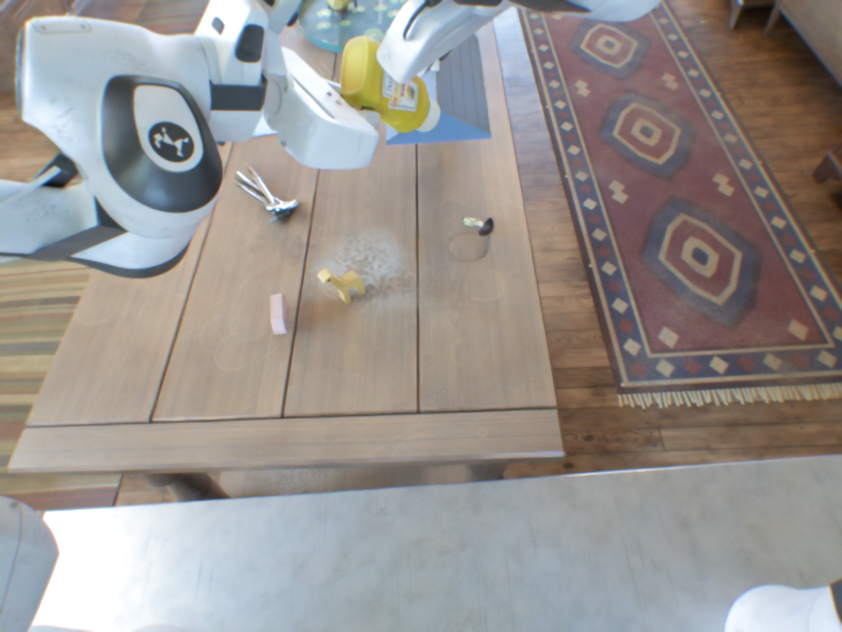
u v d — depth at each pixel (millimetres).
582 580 628
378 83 575
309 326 844
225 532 691
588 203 1990
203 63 445
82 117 385
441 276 881
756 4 2489
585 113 2296
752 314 1664
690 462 1425
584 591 621
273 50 487
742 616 575
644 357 1608
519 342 798
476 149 1057
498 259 892
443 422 734
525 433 716
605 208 1969
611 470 1429
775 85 2315
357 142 505
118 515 714
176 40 445
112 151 380
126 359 834
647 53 2518
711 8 2713
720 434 1462
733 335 1627
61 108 384
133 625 637
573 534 657
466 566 646
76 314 894
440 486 703
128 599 654
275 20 464
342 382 782
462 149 1061
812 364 1553
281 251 941
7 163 2421
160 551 683
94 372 825
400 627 615
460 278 876
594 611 609
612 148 2155
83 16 3093
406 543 666
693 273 1771
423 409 749
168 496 1481
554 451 699
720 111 2236
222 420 766
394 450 717
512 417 731
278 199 1018
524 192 2056
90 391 806
